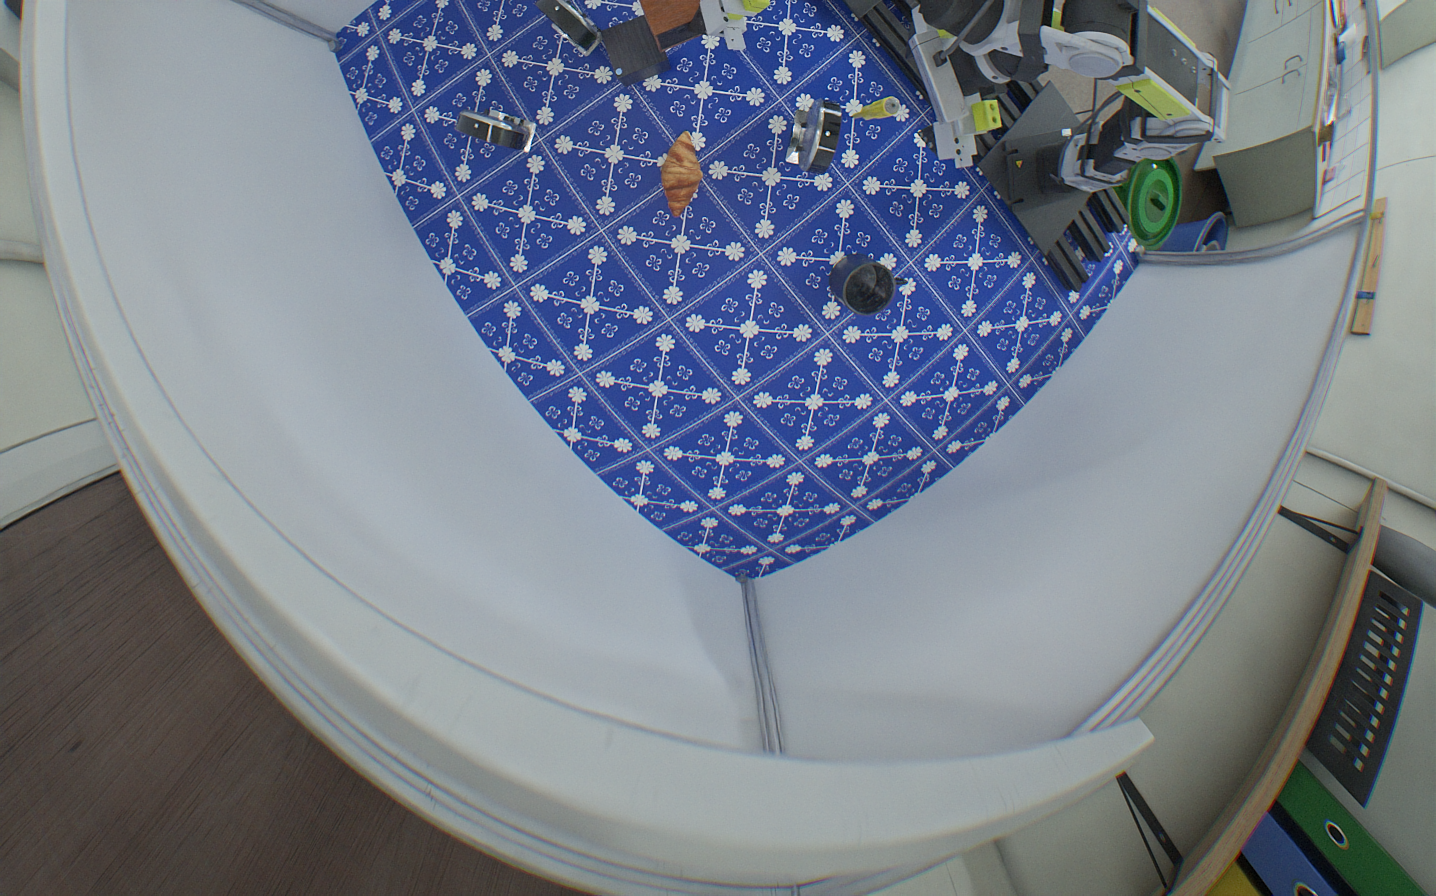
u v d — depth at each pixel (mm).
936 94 405
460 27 820
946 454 536
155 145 268
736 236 701
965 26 367
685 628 204
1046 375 573
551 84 786
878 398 594
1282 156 759
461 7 833
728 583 404
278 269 361
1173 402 231
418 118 762
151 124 275
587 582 267
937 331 631
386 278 540
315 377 293
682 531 498
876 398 595
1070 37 285
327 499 144
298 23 694
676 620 228
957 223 695
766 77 789
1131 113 379
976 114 444
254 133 461
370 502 192
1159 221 939
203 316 204
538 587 209
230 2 539
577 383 613
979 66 413
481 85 784
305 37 723
